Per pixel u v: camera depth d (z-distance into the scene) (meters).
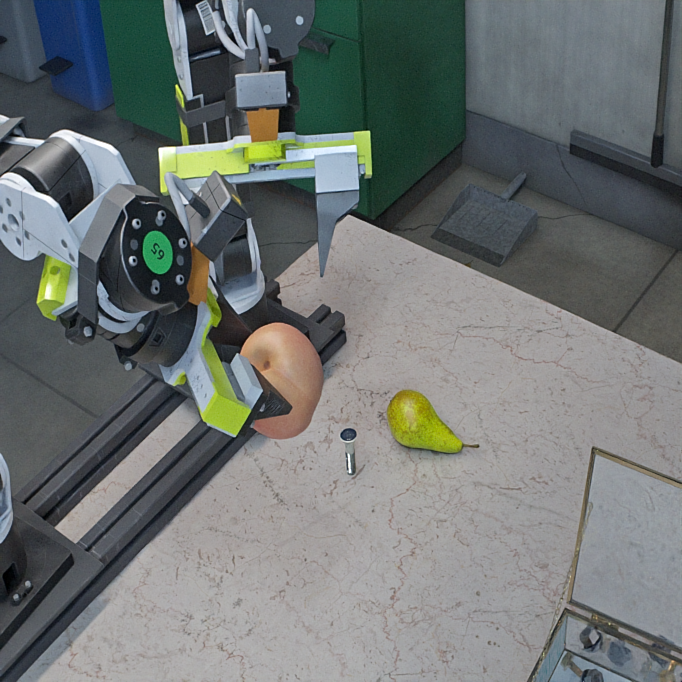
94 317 0.802
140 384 1.446
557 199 3.497
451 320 1.596
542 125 3.405
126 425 1.401
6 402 2.905
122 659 1.218
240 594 1.279
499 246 3.332
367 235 1.731
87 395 2.921
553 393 1.498
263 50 0.897
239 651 1.227
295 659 1.221
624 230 3.398
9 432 2.830
